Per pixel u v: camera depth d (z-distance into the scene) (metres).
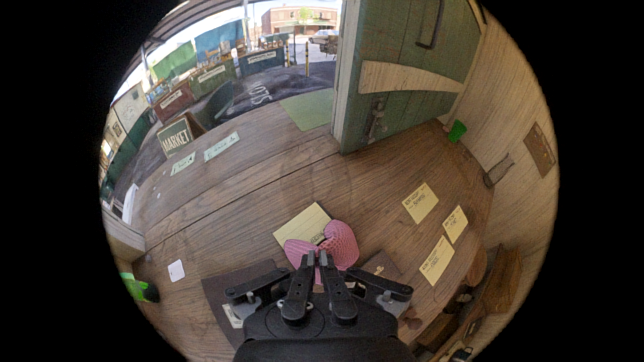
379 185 0.377
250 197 0.336
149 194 0.277
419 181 0.392
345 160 0.415
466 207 0.346
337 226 0.225
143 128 1.830
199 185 0.338
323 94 0.632
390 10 0.111
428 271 0.249
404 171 0.408
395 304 0.062
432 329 0.531
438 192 0.374
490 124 0.586
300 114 0.527
